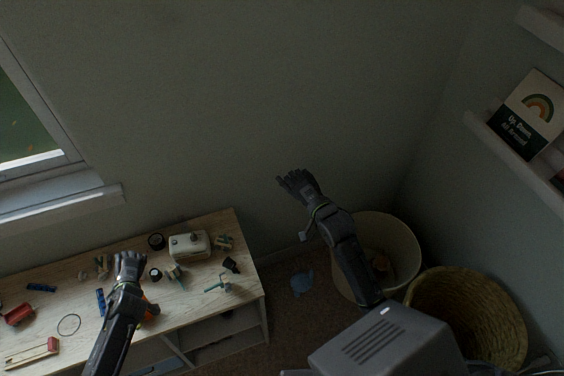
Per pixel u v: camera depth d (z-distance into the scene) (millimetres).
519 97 993
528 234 1142
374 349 345
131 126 952
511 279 1267
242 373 1578
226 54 890
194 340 1348
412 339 335
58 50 747
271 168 1298
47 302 1151
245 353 1627
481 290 1318
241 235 1287
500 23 1019
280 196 1457
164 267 1217
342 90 1127
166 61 849
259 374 1575
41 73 770
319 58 1001
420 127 1437
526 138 989
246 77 963
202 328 1374
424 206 1638
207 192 1273
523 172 967
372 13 950
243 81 969
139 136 985
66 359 1047
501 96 1086
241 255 1239
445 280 1375
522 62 992
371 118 1284
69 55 762
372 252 1910
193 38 830
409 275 1601
